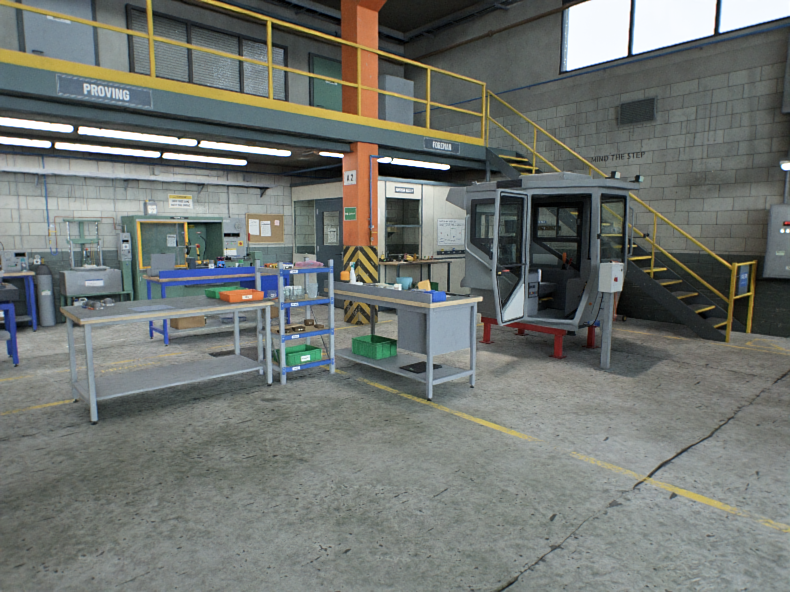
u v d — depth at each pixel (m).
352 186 7.941
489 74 10.655
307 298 5.282
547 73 9.679
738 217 7.590
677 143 8.118
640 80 8.449
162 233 9.137
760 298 7.472
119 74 5.532
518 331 7.452
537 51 9.795
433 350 4.566
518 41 10.082
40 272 7.814
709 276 7.941
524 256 5.905
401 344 4.841
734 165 7.572
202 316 7.038
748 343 6.910
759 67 7.249
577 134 9.340
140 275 8.282
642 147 8.517
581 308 5.833
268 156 9.364
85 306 4.316
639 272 7.748
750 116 7.376
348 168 7.977
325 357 5.442
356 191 7.877
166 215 9.172
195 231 9.520
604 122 8.954
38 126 6.001
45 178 7.875
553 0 9.465
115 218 8.634
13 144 7.612
